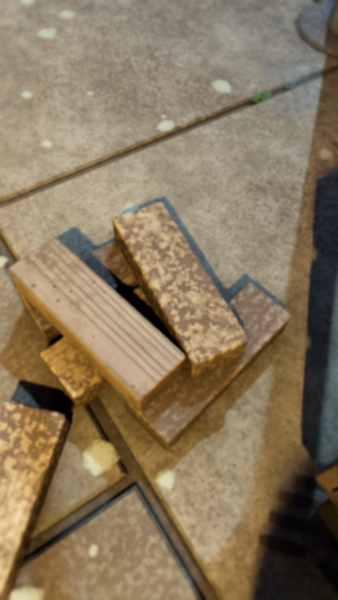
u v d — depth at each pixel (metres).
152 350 0.317
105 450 0.336
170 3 0.666
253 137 0.524
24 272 0.344
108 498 0.329
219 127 0.530
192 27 0.637
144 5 0.659
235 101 0.559
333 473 0.272
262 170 0.497
